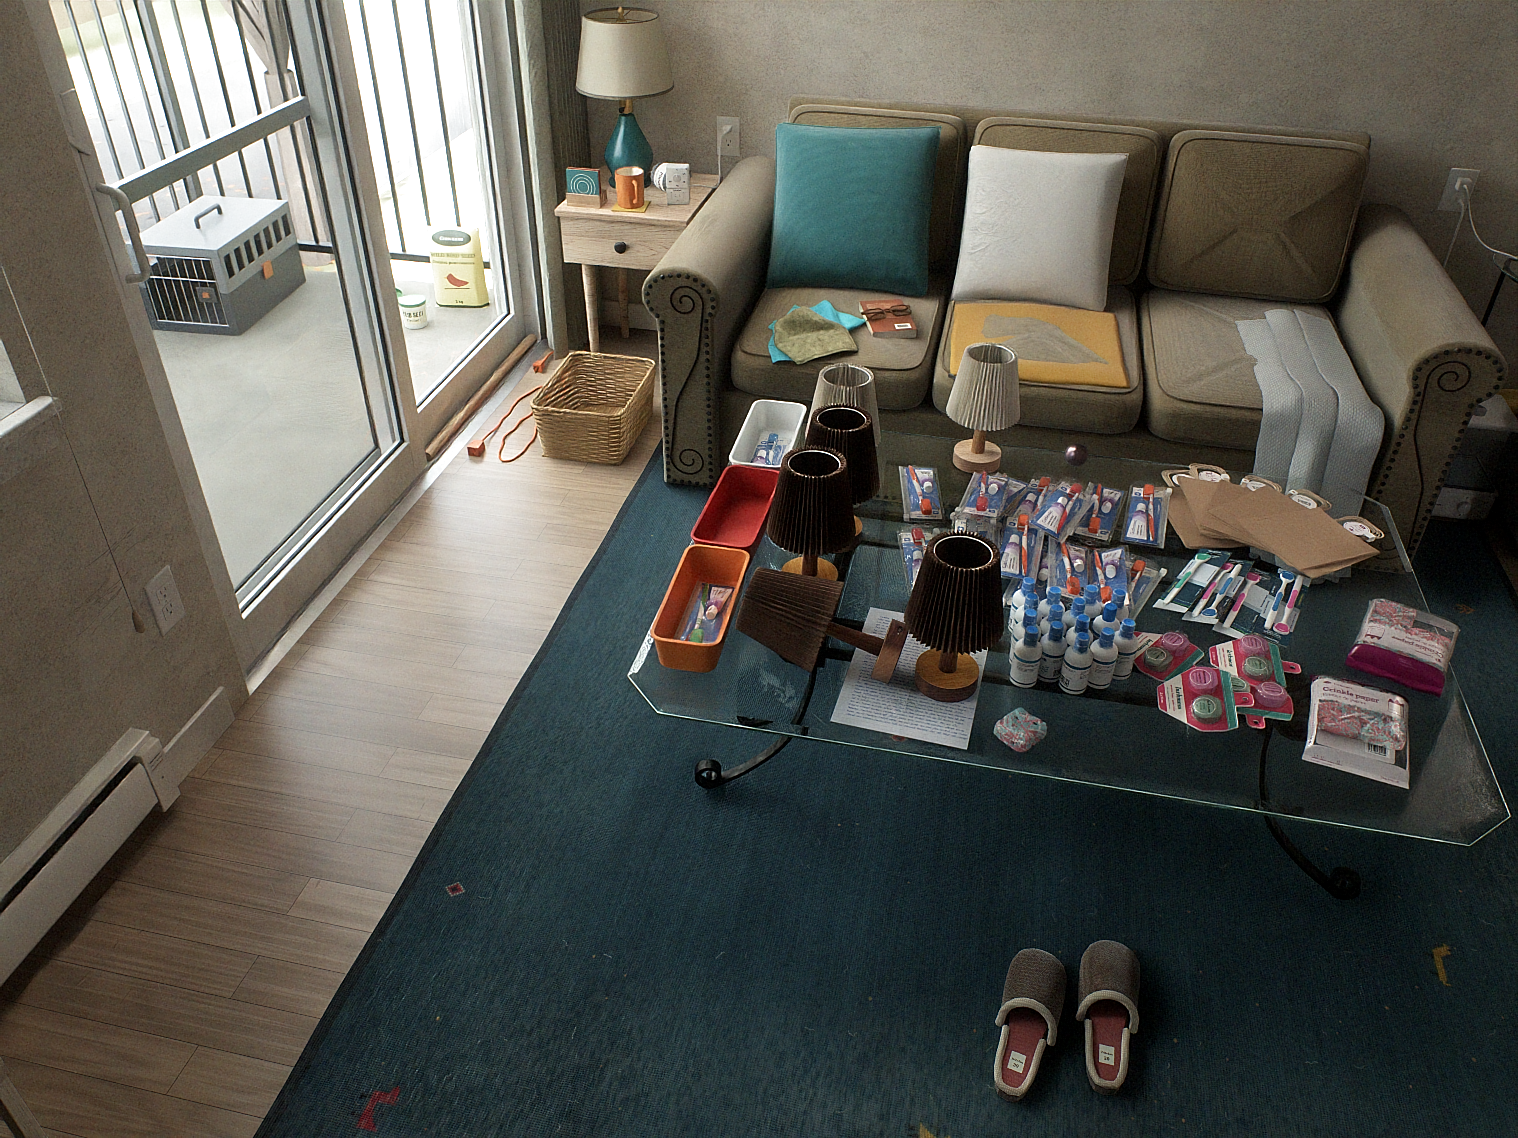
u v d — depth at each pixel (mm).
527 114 3343
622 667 2529
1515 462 2955
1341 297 3143
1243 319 3020
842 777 2272
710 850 2122
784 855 2114
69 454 1880
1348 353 3011
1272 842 2149
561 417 3159
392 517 3005
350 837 2148
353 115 2617
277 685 2484
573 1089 1748
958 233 3345
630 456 3274
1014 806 2215
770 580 1831
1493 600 2746
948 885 2063
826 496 1895
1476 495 2994
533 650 2585
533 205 3634
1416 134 3128
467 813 2182
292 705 2434
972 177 3069
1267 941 1973
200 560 2238
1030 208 3008
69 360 1853
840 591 1817
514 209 3634
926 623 1737
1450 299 2646
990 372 2249
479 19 3255
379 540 2925
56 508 1868
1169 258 3112
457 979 1897
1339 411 2608
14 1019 1841
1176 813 2204
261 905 2023
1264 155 2975
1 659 1801
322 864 2096
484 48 3308
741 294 3079
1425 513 2691
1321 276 3046
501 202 3555
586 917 2000
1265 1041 1823
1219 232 3040
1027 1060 1767
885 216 3064
